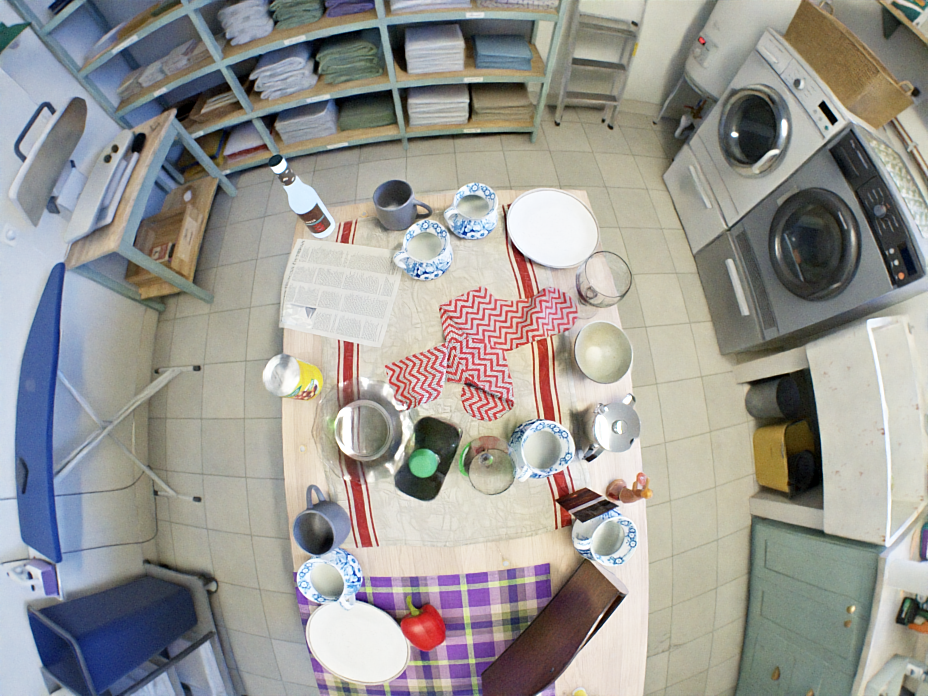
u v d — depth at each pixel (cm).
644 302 161.6
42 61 44.5
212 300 158.8
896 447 70.7
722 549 127.7
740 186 122.1
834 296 81.7
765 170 102.3
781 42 68.7
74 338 96.4
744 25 88.0
